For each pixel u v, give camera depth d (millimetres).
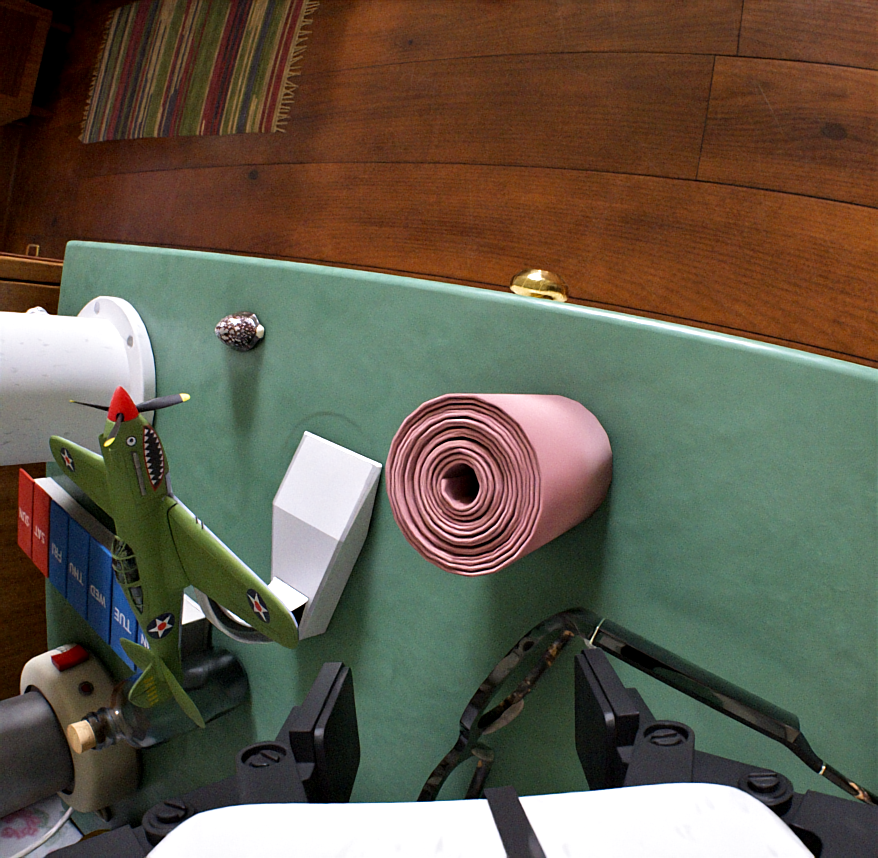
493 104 1033
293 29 1290
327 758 122
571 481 171
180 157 1539
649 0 865
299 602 269
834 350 774
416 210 1134
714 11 812
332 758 126
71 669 403
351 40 1201
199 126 1485
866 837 78
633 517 208
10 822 501
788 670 180
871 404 164
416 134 1125
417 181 1130
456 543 168
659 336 199
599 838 72
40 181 2074
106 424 173
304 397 288
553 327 220
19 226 2193
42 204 2058
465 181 1074
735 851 66
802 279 790
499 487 161
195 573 193
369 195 1193
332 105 1236
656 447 202
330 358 278
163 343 350
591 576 217
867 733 166
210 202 1468
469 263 1080
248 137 1384
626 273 931
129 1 1717
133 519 185
